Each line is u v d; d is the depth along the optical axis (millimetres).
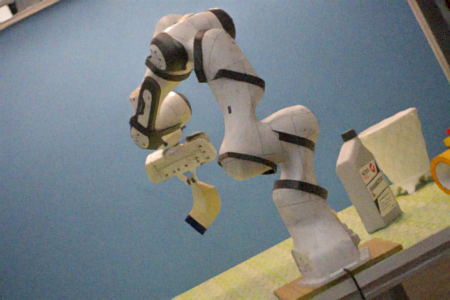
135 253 4191
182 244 4204
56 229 4171
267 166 3036
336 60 4255
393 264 2943
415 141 3804
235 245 4219
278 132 3033
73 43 4185
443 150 4281
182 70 3145
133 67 4200
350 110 4257
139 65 4202
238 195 4222
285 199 3037
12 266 4158
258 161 3002
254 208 4225
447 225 2967
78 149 4181
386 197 3477
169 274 4199
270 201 4230
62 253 4172
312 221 3030
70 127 4180
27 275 4161
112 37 4196
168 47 3115
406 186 3822
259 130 3025
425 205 3439
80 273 4176
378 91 4265
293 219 3042
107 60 4193
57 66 4179
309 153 3061
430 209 3328
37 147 4170
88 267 4178
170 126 3487
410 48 4277
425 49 4281
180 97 3516
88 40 4189
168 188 4203
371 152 3512
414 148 3802
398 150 3793
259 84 3060
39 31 4176
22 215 4163
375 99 4264
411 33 4278
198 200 3677
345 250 2964
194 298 3937
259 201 4227
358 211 3432
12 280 4157
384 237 3260
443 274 6224
